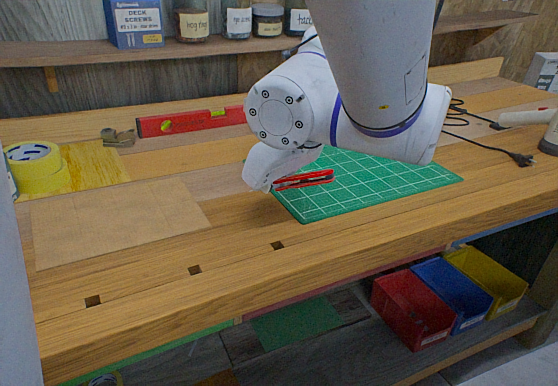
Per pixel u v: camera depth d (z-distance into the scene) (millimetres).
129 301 663
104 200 882
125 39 997
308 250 782
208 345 1391
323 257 767
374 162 1082
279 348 1371
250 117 570
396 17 265
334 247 793
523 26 1748
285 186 833
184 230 809
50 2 992
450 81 1633
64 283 690
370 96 377
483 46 1704
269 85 533
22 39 1004
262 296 728
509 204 952
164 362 1335
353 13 255
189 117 1170
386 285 1555
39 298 663
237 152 1102
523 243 1912
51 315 637
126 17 977
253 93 549
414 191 970
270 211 882
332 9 257
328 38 300
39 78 1056
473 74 1671
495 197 967
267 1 1212
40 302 656
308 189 958
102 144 1100
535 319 1643
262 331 1421
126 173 984
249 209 885
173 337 677
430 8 289
